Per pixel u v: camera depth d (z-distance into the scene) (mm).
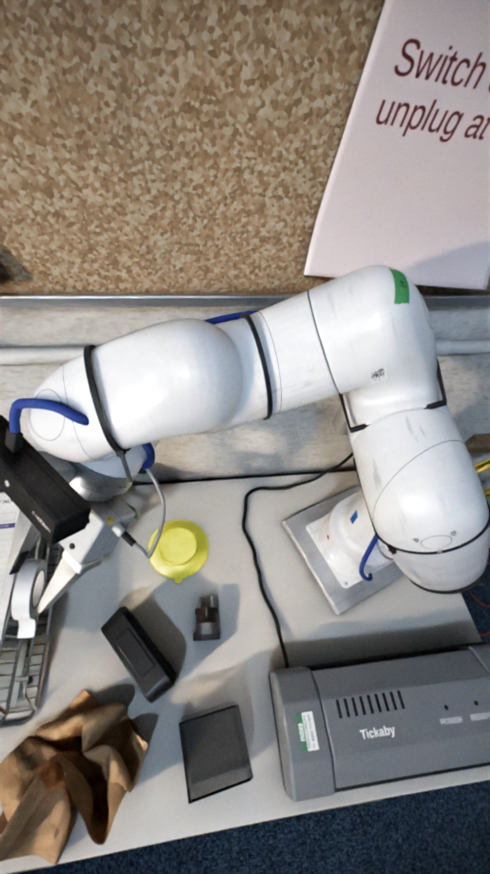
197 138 275
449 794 1154
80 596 596
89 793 442
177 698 531
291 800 481
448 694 489
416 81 262
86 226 317
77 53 234
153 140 273
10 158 273
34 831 412
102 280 360
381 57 249
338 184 311
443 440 246
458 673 507
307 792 435
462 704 484
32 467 273
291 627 596
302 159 294
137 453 320
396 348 225
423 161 304
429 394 269
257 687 546
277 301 398
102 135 268
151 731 508
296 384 246
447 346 481
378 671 508
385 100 268
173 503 701
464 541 250
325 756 442
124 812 463
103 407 237
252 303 397
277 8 228
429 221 348
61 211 305
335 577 633
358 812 1113
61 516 250
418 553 263
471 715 478
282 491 734
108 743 487
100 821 434
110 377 233
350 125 278
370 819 1107
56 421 252
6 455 271
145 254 344
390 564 653
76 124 261
